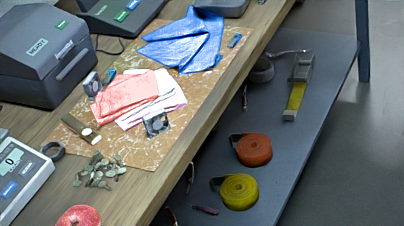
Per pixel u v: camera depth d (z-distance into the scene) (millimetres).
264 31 1593
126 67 1567
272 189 2142
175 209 2146
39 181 1273
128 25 1670
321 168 2484
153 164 1282
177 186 2228
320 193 2386
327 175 2450
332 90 2488
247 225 2040
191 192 2194
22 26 1482
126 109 1401
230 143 2325
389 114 2654
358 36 2701
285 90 2537
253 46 1550
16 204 1221
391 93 2755
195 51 1549
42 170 1278
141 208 1199
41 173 1275
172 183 1275
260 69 2672
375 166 2443
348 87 2836
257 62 2651
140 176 1266
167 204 2170
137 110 1401
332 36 2770
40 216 1226
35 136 1423
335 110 2732
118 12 1702
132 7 1716
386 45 3029
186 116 1382
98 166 1291
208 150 2343
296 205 2361
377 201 2308
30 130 1443
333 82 2525
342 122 2666
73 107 1483
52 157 1334
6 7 1736
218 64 1511
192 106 1405
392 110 2670
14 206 1217
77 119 1421
